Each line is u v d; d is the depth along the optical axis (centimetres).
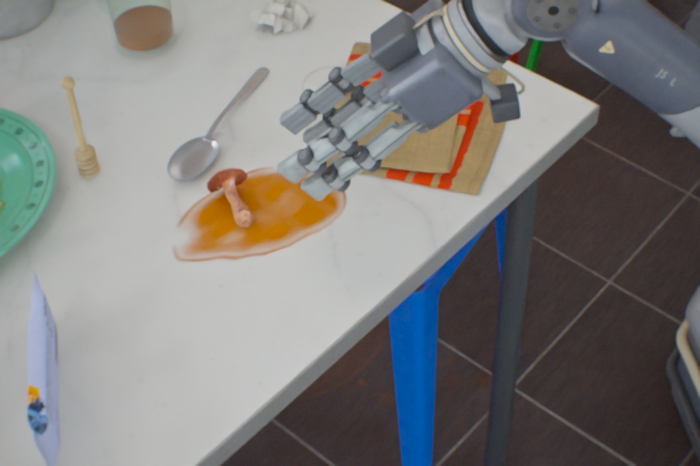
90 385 78.7
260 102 102.1
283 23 110.0
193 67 106.4
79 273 86.8
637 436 161.1
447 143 96.0
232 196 90.2
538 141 97.4
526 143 97.2
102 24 112.4
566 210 196.4
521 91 84.1
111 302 84.5
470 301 181.3
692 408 152.8
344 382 169.8
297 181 85.4
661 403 165.3
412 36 77.8
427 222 90.3
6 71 107.0
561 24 74.1
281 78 104.7
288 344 81.3
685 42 77.9
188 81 104.7
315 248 88.4
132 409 77.1
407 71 78.1
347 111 88.1
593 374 169.8
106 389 78.4
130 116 101.1
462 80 77.2
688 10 243.3
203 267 87.0
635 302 180.3
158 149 97.6
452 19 76.7
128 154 97.2
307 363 80.0
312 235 89.4
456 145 96.0
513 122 99.4
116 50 108.9
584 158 206.6
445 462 158.9
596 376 169.5
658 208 196.4
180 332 82.2
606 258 187.7
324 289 85.2
